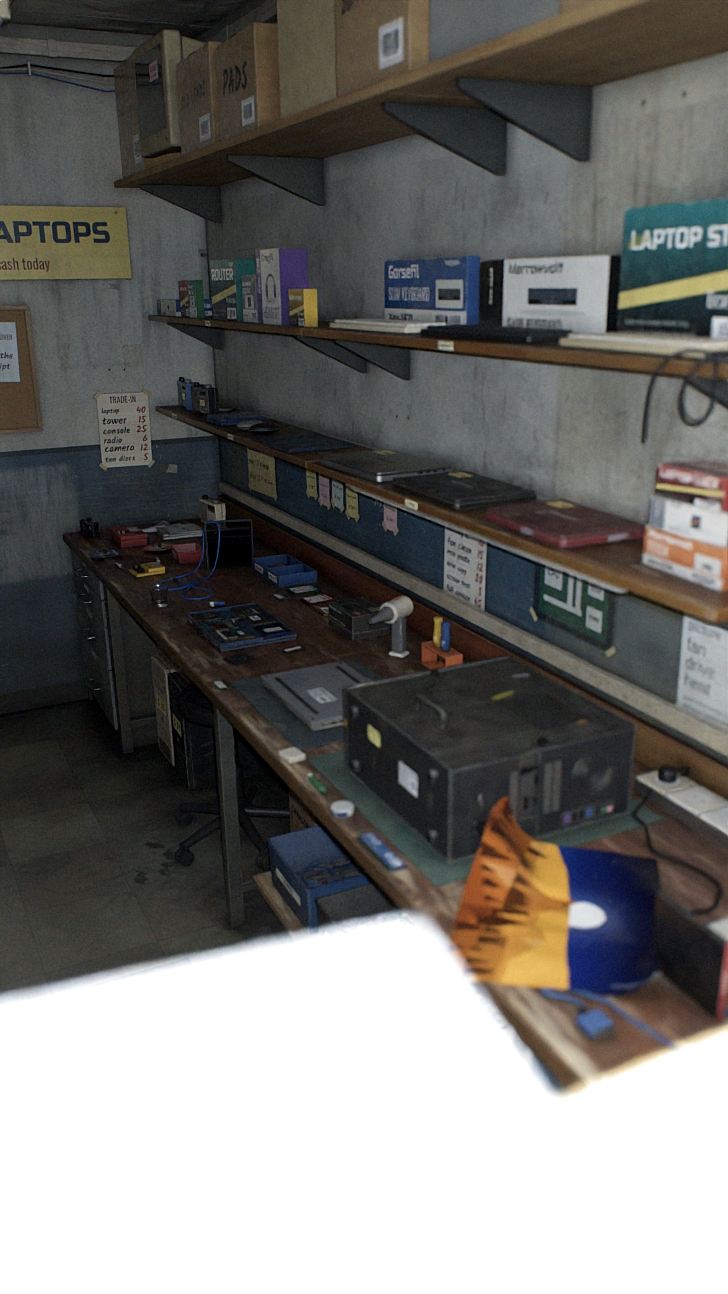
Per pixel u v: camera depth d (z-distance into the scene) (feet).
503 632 8.502
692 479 5.536
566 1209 0.644
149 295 13.656
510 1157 0.683
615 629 7.305
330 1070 0.761
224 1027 0.806
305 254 9.754
